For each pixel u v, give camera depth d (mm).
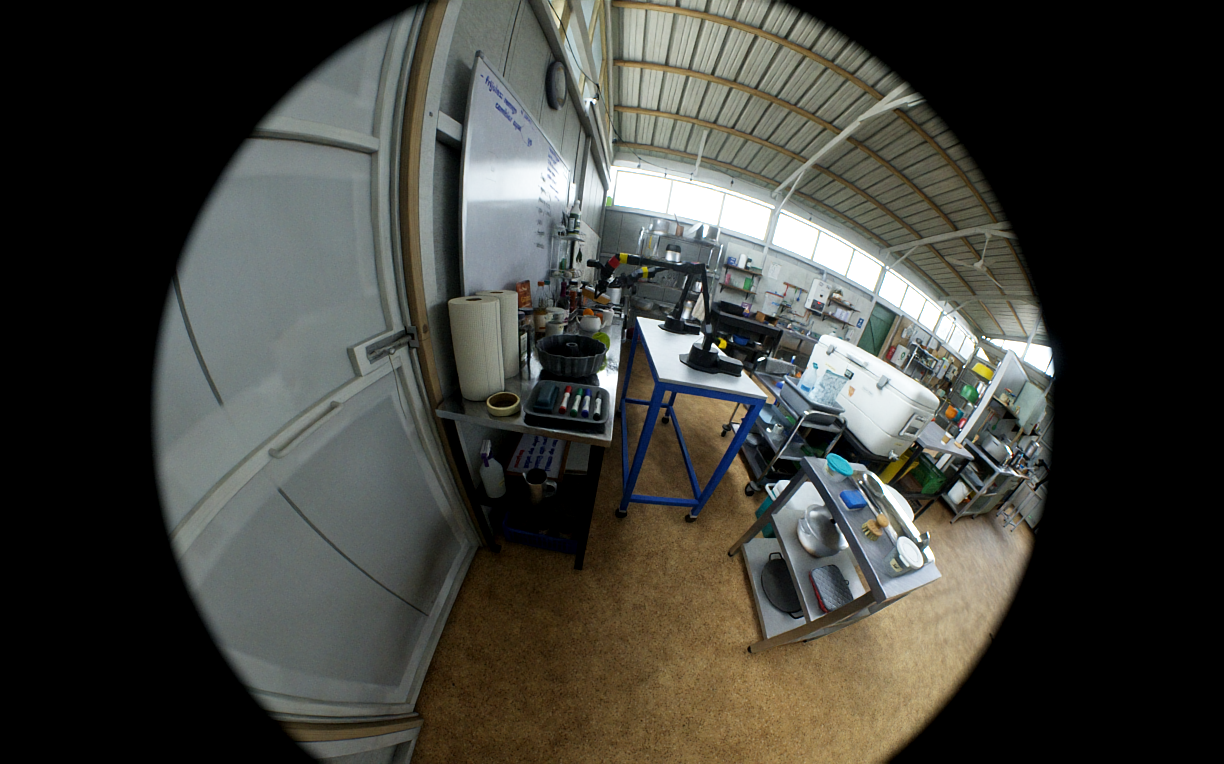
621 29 862
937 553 1066
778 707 560
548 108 775
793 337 3491
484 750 414
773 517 972
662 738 518
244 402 180
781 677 673
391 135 253
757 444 1841
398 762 255
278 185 126
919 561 342
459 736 433
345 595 364
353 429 424
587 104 1086
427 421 668
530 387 778
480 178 524
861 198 2048
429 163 351
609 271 999
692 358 1052
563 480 1014
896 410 906
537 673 705
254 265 148
